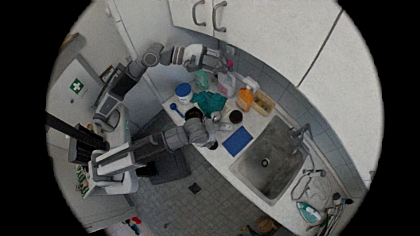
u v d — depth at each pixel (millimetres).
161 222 1081
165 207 1208
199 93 807
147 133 1689
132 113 1305
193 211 1206
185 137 364
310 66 183
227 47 729
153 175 1130
